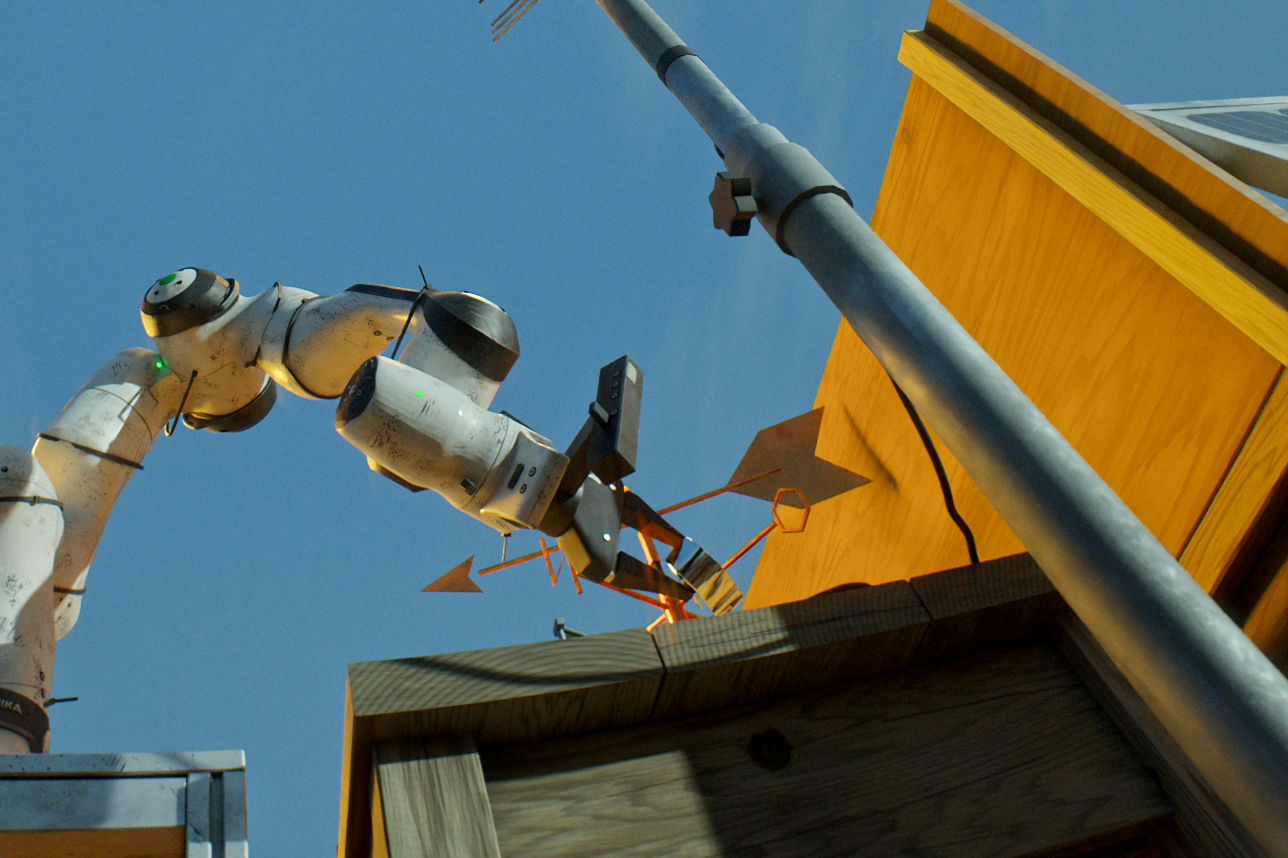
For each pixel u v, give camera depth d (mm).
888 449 1225
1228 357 755
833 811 602
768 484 1255
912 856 572
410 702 619
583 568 792
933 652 705
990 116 1036
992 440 476
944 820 593
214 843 590
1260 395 722
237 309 1191
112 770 619
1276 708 325
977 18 1102
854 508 1289
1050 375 959
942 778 621
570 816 599
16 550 893
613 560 789
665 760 637
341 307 1077
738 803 608
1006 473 460
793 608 697
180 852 667
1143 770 620
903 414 1200
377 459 824
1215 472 757
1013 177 1032
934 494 1128
